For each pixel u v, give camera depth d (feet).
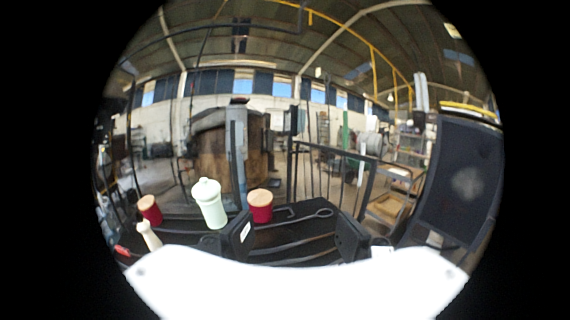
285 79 23.399
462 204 0.969
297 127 4.254
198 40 7.612
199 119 4.906
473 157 0.749
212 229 1.327
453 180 1.339
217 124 4.722
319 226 1.653
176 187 6.164
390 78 18.730
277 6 6.123
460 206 1.019
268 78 19.402
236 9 5.251
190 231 1.074
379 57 13.486
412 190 6.430
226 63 11.166
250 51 13.561
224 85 16.638
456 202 1.166
